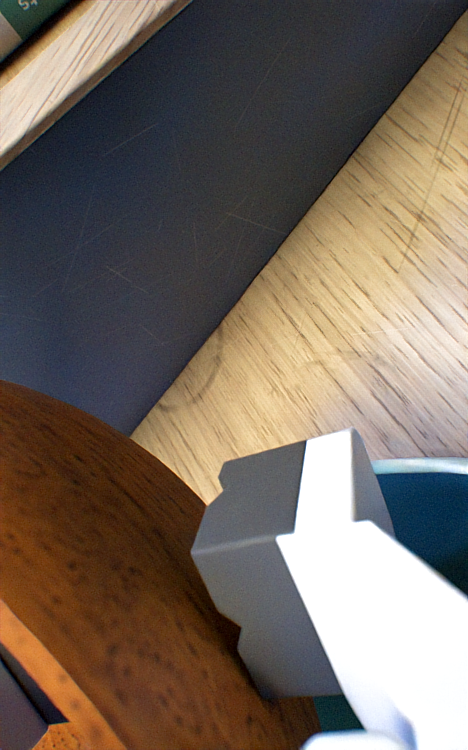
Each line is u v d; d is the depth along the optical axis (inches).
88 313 9.02
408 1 7.74
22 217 7.10
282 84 7.67
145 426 12.58
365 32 7.75
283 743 2.12
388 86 8.77
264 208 9.35
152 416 12.45
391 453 8.95
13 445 2.17
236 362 10.99
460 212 8.41
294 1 6.84
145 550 2.10
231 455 11.00
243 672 2.11
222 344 11.23
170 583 2.08
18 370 9.18
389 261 9.07
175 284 9.60
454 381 8.38
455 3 8.22
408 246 8.89
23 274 7.77
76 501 2.08
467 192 8.36
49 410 2.63
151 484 2.52
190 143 7.59
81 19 6.41
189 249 9.13
